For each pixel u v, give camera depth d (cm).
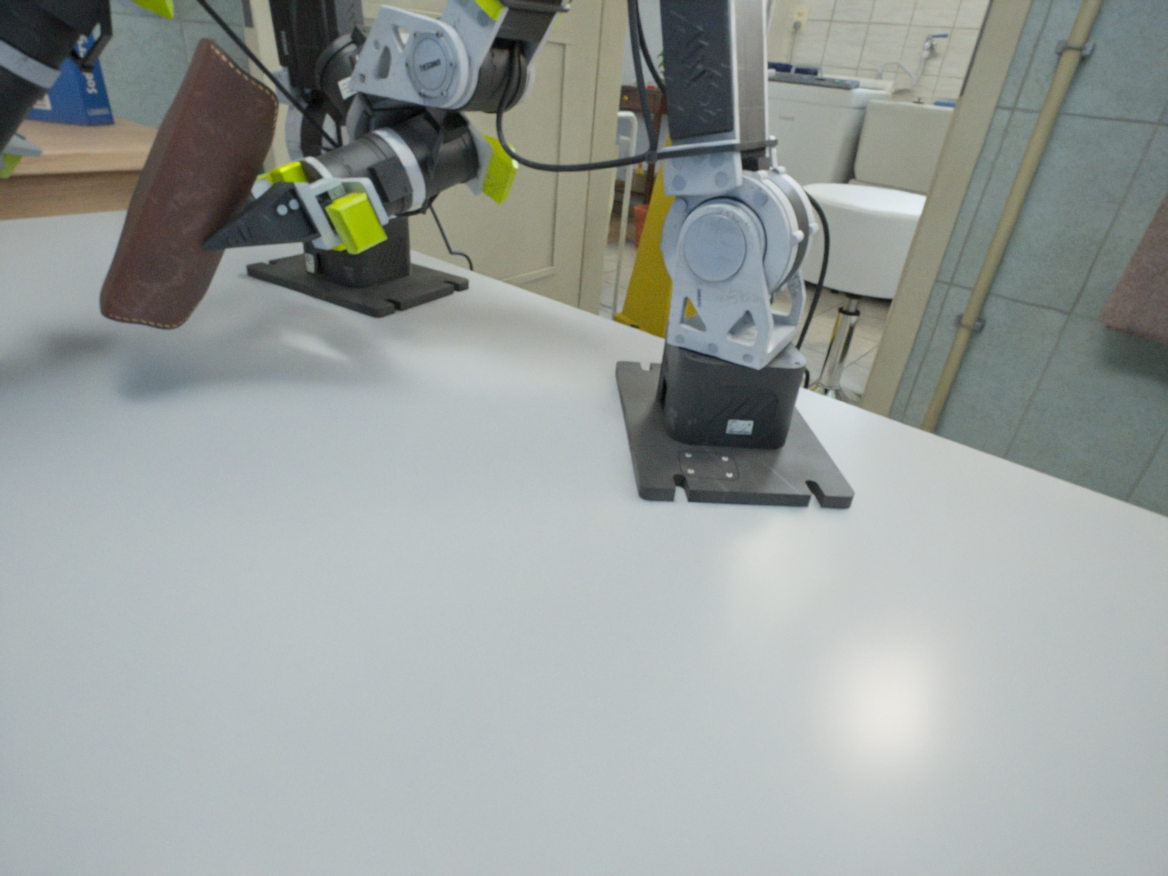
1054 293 117.1
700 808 22.4
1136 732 26.8
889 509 39.5
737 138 35.6
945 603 32.6
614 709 25.5
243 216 38.7
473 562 32.0
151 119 122.4
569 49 148.7
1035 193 114.1
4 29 33.2
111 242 70.5
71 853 19.4
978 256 122.5
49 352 47.1
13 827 19.9
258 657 26.1
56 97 97.1
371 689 25.3
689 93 35.4
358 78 45.2
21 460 35.8
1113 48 102.0
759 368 38.7
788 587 32.6
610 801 22.3
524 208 155.7
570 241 174.8
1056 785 24.4
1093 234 111.0
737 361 39.2
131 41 116.0
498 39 43.2
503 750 23.6
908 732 25.8
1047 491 43.0
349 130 48.8
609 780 23.0
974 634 30.9
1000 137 114.5
